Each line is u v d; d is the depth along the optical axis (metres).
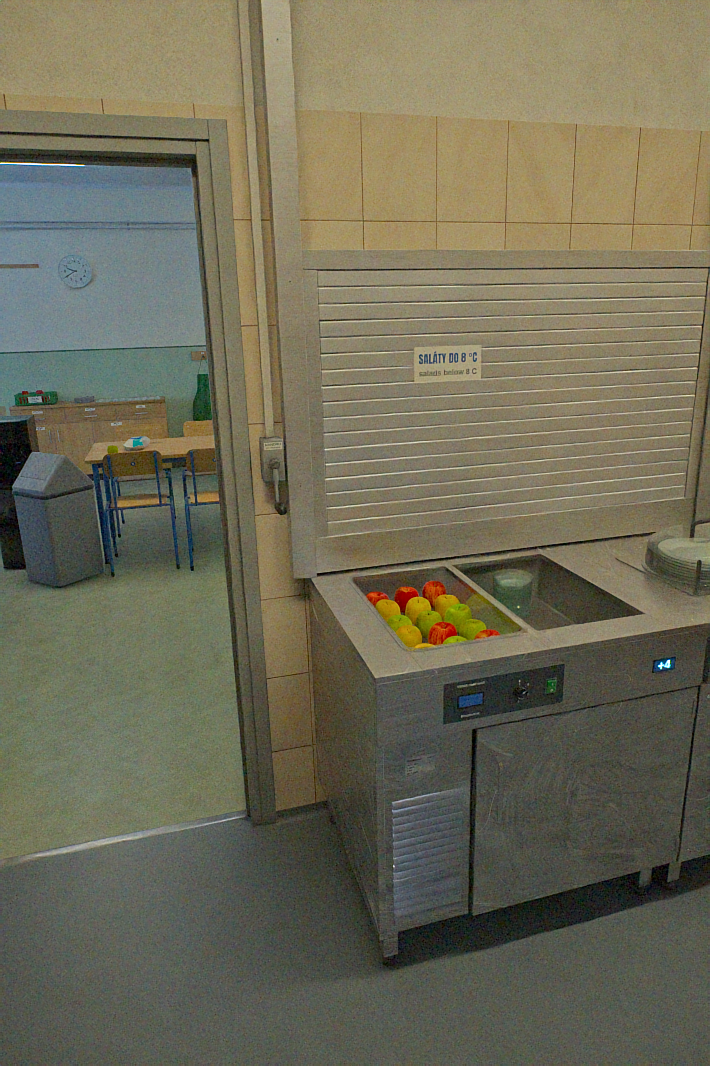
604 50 1.943
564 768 1.684
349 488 2.038
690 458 2.340
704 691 1.743
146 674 3.342
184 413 8.252
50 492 4.337
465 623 1.786
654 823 1.822
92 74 1.630
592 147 2.004
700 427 2.318
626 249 2.118
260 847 2.206
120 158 1.731
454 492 2.136
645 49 1.974
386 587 2.116
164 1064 1.558
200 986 1.742
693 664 1.703
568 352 2.116
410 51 1.806
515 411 2.119
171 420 8.233
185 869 2.124
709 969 1.747
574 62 1.929
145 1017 1.667
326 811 2.353
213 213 1.773
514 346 2.068
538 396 2.127
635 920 1.897
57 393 7.815
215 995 1.718
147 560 5.009
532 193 1.992
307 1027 1.632
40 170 6.675
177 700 3.099
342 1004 1.686
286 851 2.185
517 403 2.114
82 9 1.592
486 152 1.925
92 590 4.455
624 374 2.190
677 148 2.076
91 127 1.644
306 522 2.009
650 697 1.700
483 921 1.908
